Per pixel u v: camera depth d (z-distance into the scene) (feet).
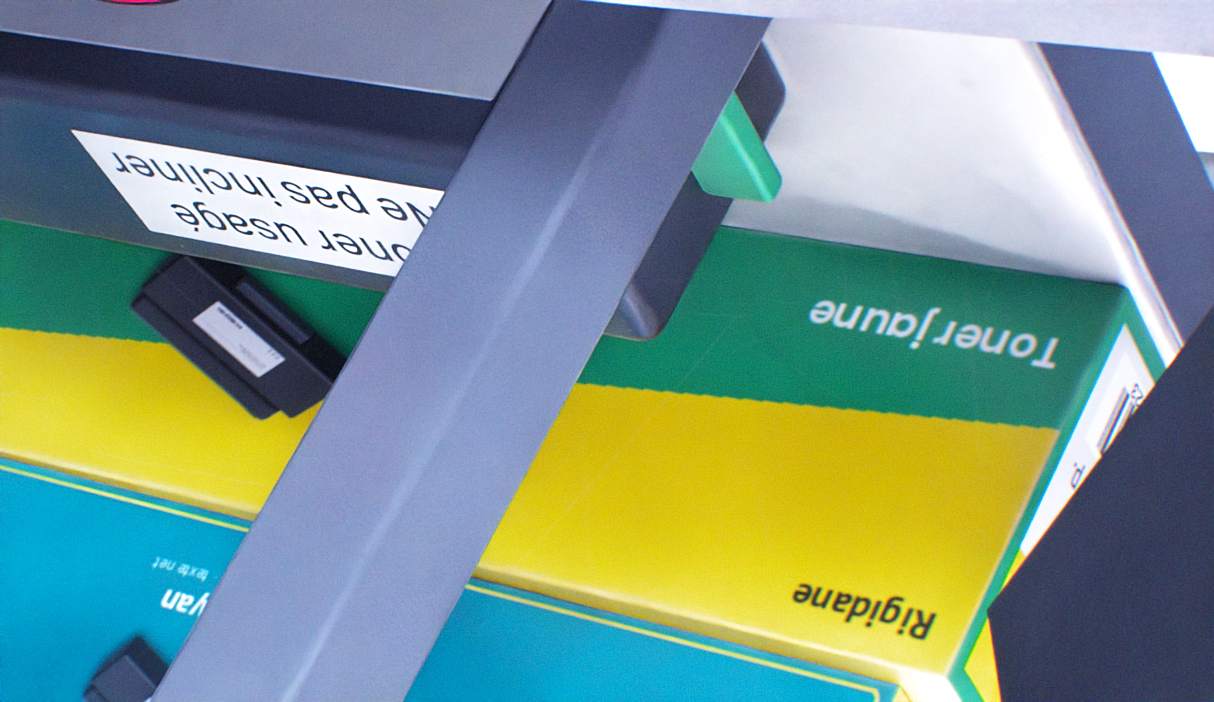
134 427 2.569
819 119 2.230
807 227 2.364
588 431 2.355
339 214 2.178
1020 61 2.055
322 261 2.256
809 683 2.164
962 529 2.156
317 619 1.583
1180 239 2.245
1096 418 2.205
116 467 2.551
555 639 2.277
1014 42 2.042
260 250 2.291
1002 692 0.378
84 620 2.482
